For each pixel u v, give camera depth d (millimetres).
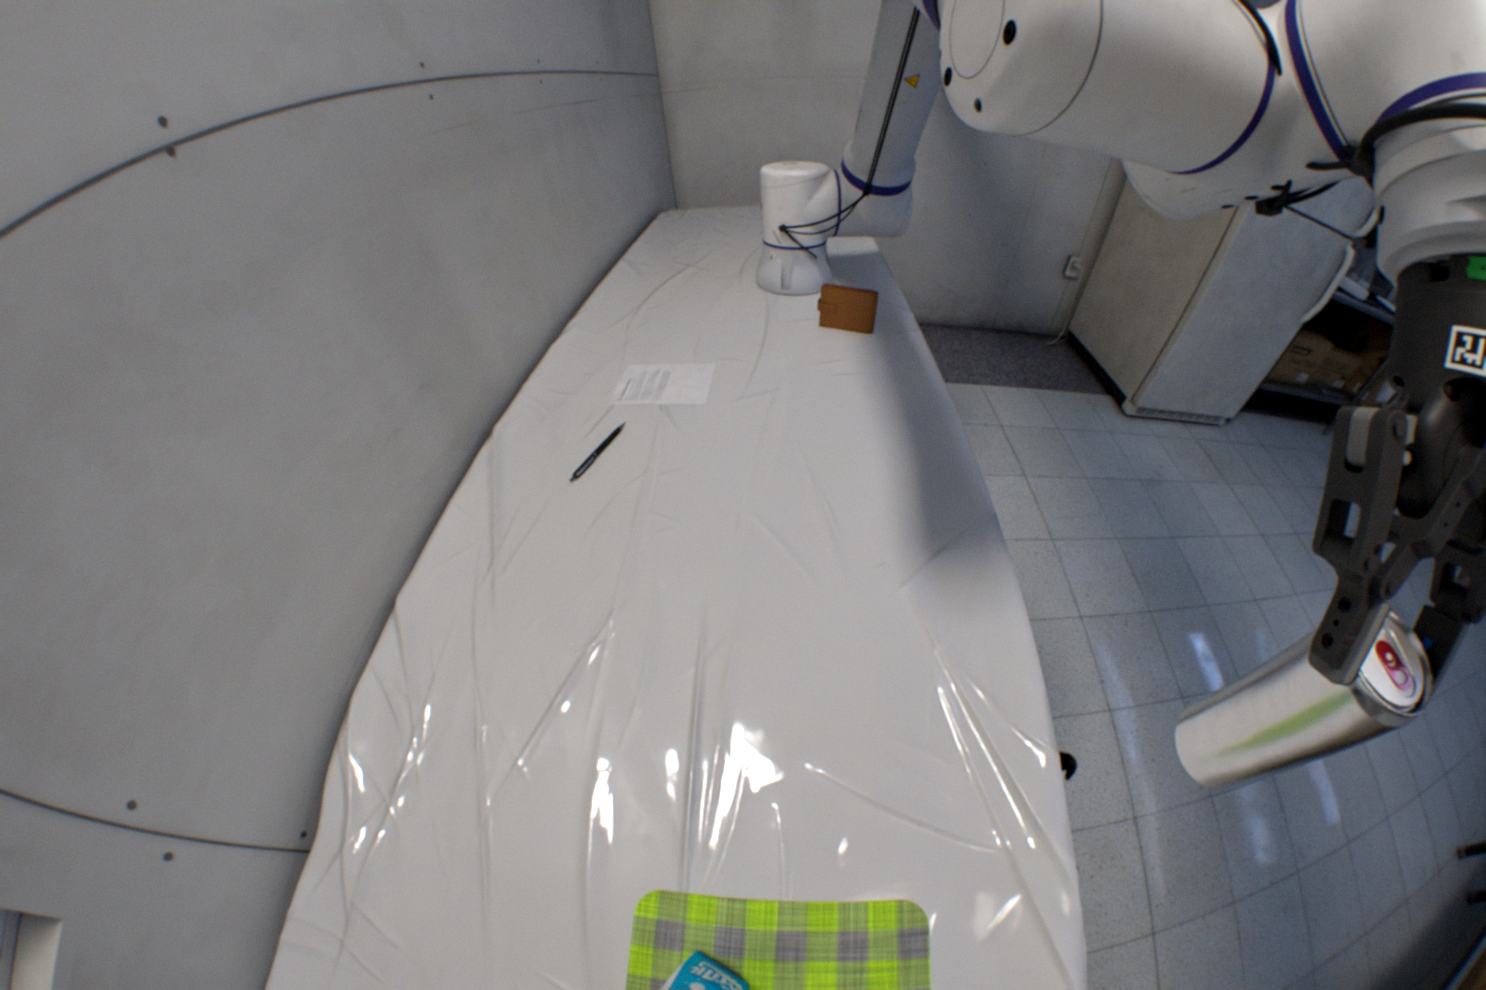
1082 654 1056
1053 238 1780
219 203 212
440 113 455
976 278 2034
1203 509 1330
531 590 498
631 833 327
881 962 243
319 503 374
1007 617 420
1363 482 72
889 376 731
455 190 530
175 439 214
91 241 114
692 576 502
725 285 1025
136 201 139
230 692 251
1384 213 58
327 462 383
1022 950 226
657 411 705
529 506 588
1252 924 472
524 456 657
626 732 388
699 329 879
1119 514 1360
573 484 610
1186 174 141
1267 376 1440
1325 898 414
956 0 124
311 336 346
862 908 274
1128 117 114
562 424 703
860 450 617
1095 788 820
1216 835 652
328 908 246
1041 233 1775
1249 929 467
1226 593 1088
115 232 131
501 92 572
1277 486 1359
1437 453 52
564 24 700
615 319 947
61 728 98
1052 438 1640
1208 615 1053
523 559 529
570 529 557
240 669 266
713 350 819
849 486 574
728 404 704
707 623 462
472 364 638
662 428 675
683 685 419
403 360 489
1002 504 1436
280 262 291
